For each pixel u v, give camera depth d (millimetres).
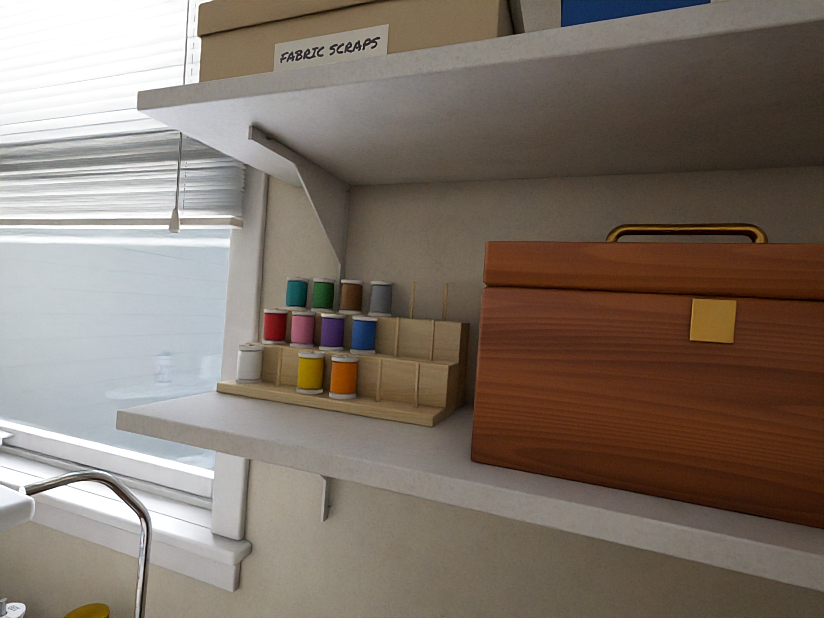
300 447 339
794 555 231
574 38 274
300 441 351
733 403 274
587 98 327
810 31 242
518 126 383
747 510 271
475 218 547
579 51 273
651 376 290
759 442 269
